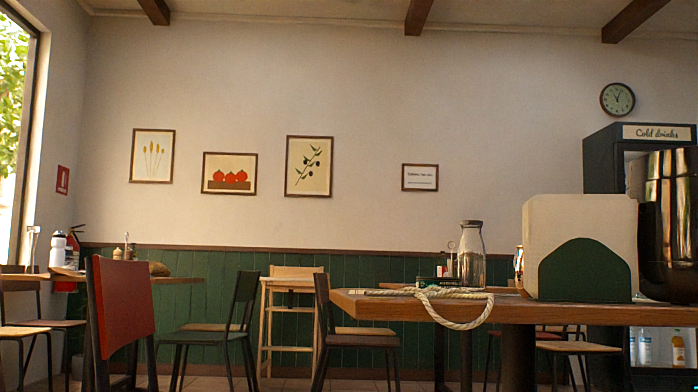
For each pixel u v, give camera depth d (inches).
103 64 200.44
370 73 203.15
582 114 203.85
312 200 197.04
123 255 192.36
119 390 152.94
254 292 139.84
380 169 199.11
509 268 195.99
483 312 32.93
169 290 191.46
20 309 162.06
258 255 193.81
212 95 200.35
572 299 38.10
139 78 200.25
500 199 199.20
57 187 181.75
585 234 38.66
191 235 194.28
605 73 205.97
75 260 181.15
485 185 199.62
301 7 196.00
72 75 189.97
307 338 191.03
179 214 195.00
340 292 47.36
